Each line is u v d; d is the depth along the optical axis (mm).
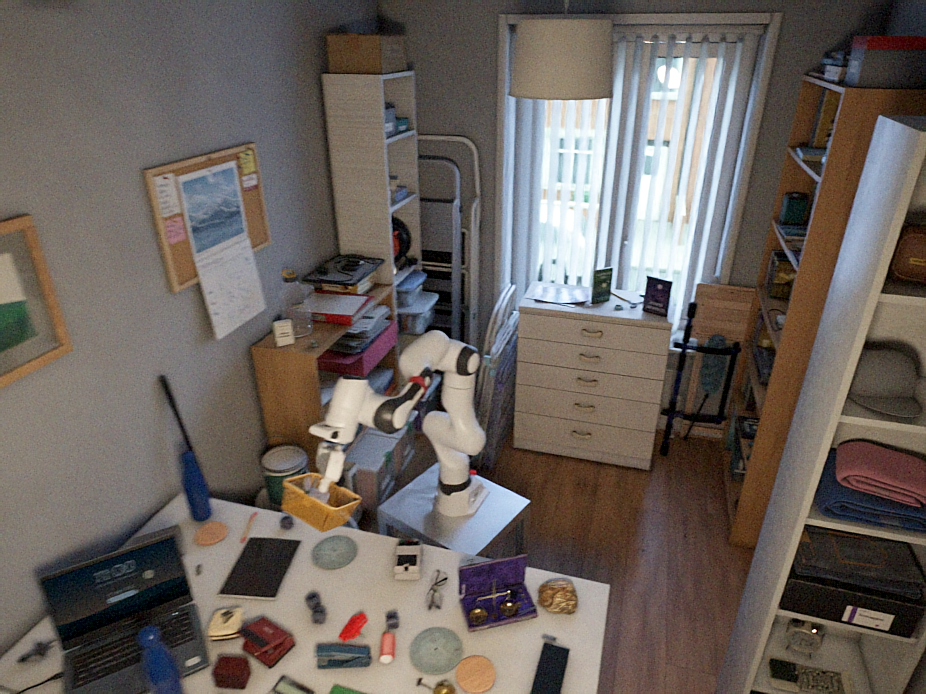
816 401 1547
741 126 3028
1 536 1604
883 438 1691
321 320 2703
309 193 2807
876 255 1275
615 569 2841
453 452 2274
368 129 2791
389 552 1945
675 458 3582
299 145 2680
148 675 1403
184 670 1569
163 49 1901
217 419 2388
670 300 3283
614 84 3138
